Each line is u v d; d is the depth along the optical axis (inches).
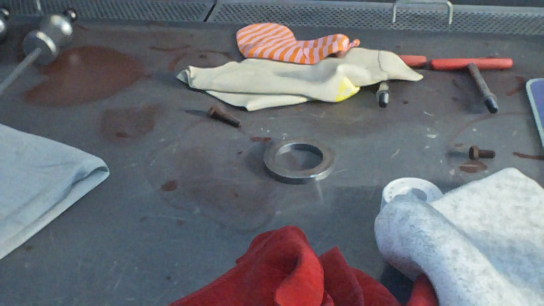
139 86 32.82
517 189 23.17
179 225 24.17
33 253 23.23
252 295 20.50
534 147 27.36
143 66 34.52
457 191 22.67
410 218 19.45
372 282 19.88
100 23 39.29
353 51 33.43
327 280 20.35
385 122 29.32
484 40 35.60
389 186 24.37
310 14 40.89
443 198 22.38
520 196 22.93
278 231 21.27
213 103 31.21
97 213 24.90
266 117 30.03
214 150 28.03
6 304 21.32
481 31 38.05
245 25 38.30
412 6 40.99
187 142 28.60
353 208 24.60
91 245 23.46
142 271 22.32
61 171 26.21
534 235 21.13
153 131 29.41
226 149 28.05
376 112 30.03
